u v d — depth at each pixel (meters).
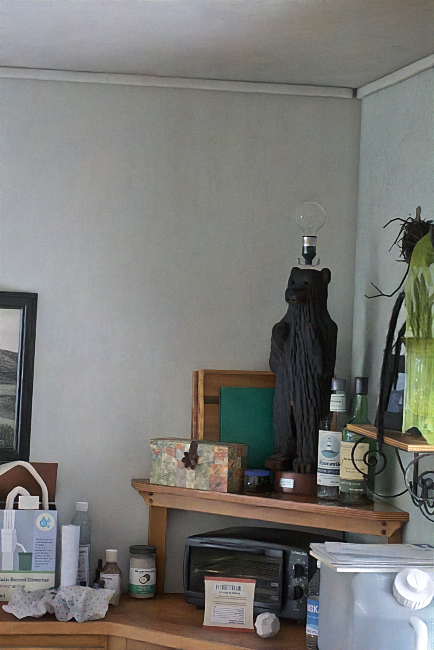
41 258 4.136
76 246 4.151
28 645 3.801
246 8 3.143
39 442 4.147
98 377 4.169
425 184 3.687
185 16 3.260
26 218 4.126
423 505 3.619
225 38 3.520
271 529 4.091
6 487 4.112
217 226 4.213
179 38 3.544
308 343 3.952
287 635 3.738
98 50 3.767
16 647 3.782
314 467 3.959
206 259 4.211
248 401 4.157
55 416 4.153
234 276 4.225
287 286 4.024
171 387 4.203
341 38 3.461
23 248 4.127
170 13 3.231
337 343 4.278
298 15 3.199
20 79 4.115
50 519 4.027
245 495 3.923
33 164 4.126
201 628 3.780
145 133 4.174
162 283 4.192
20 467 4.092
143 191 4.177
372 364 4.080
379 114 4.095
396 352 3.475
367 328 4.139
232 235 4.221
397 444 3.289
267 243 4.238
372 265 4.112
